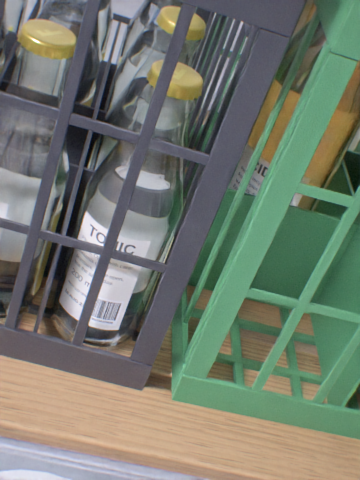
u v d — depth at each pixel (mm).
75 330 454
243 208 522
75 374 474
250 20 344
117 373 471
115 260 439
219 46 544
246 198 517
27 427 435
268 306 580
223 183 393
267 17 343
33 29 390
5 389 450
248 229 408
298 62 400
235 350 525
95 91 610
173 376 492
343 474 480
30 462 438
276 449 479
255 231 408
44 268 475
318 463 480
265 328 551
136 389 479
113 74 602
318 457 484
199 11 649
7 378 456
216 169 388
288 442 486
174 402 482
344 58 352
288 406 486
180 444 459
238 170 546
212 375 509
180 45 352
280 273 555
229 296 434
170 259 422
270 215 402
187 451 456
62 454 443
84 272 451
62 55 389
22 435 438
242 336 561
